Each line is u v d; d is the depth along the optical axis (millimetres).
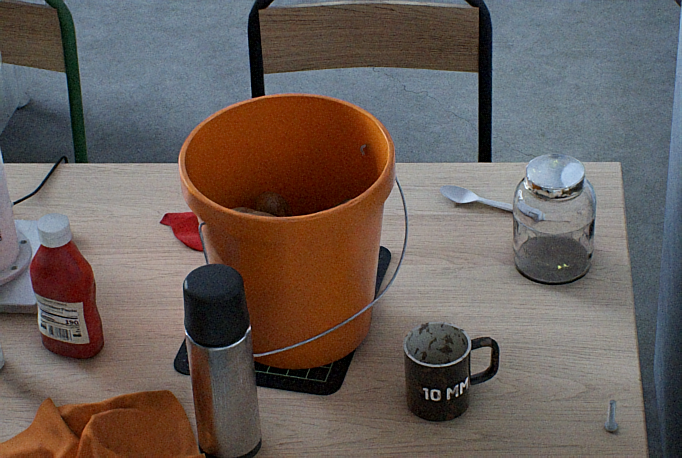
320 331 2481
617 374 2503
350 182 2560
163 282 2683
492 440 2422
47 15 3149
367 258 2453
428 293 2640
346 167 2553
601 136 4136
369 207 2370
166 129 4226
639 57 4355
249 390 2350
